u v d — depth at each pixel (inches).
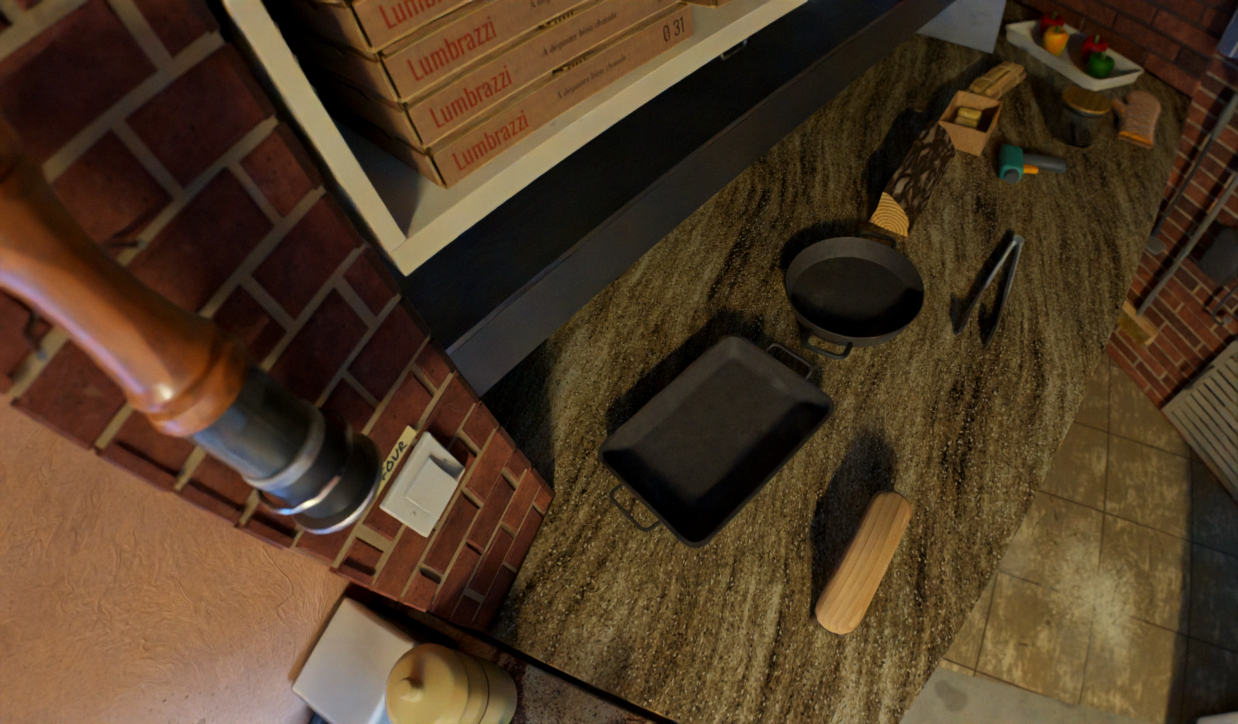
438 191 18.25
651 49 20.64
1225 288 47.15
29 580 13.59
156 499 17.63
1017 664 49.42
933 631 24.28
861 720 22.79
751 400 33.56
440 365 20.73
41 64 7.39
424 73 15.21
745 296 38.50
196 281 11.42
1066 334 31.80
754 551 28.39
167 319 8.83
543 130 19.25
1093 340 31.14
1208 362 51.67
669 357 36.69
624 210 29.68
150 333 8.49
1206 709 41.55
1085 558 53.45
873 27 38.49
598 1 18.07
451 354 26.13
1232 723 35.25
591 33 18.42
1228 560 48.66
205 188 11.12
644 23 20.23
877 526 25.32
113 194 9.25
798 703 23.79
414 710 20.12
